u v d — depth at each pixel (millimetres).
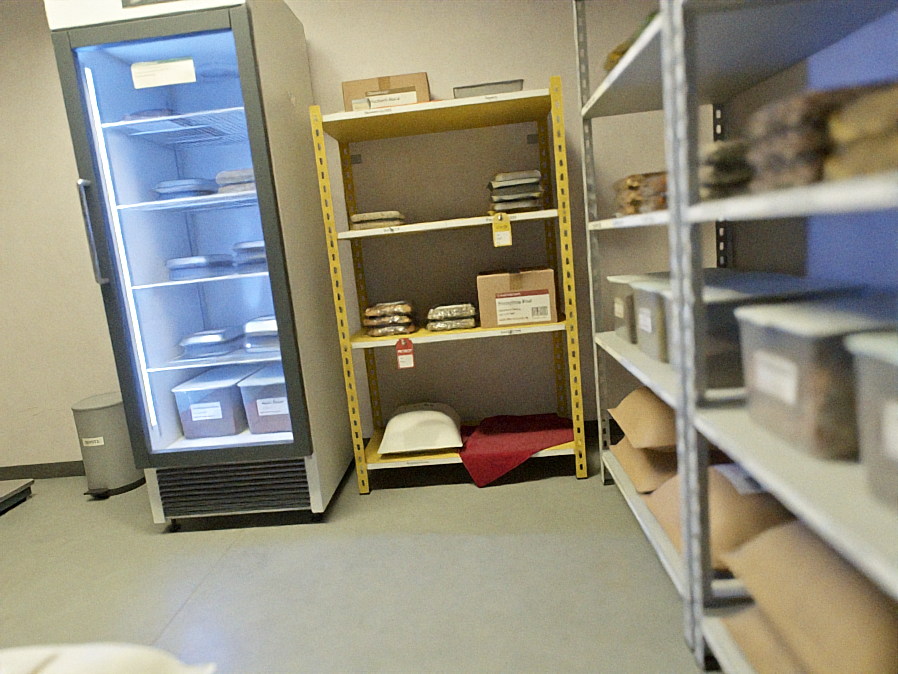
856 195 583
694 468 1132
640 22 2315
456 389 2608
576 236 2467
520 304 2113
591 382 2567
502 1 2332
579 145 2406
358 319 2582
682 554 1344
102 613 1623
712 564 1283
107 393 2596
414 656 1326
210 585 1709
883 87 804
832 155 847
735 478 1414
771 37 1231
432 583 1604
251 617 1535
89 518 2277
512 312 2121
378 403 2626
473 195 2464
